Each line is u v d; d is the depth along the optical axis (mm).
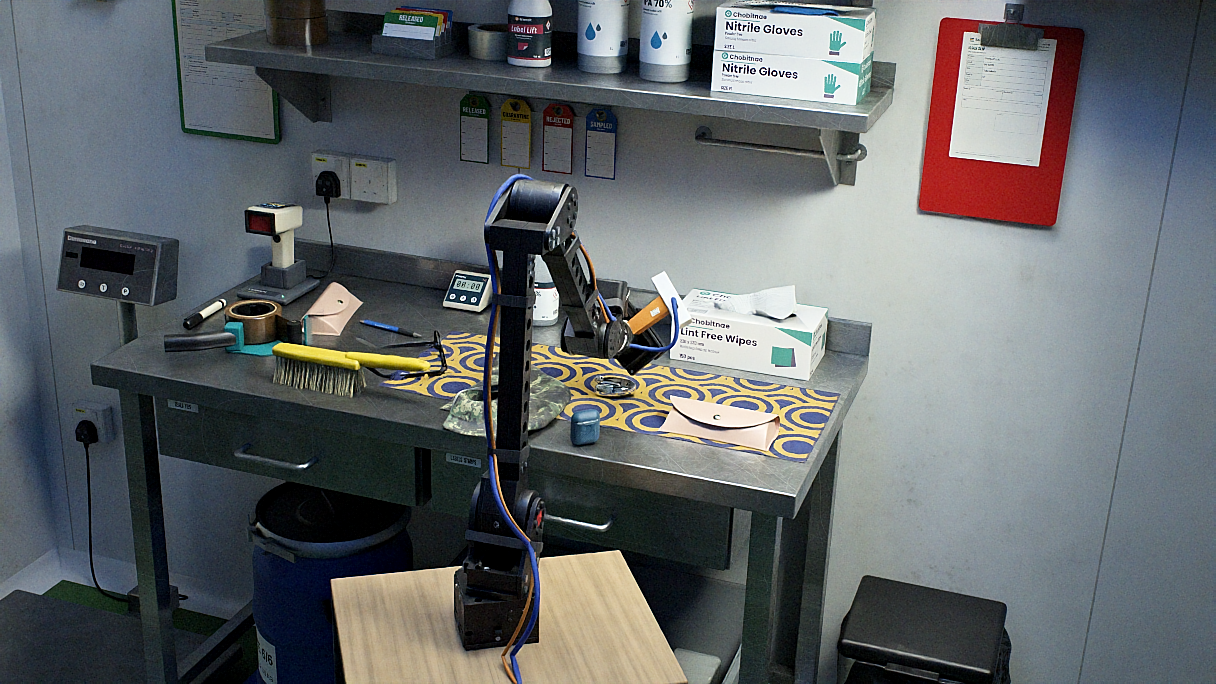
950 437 2633
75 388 3305
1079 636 2679
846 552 2783
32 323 3282
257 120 2887
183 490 3298
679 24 2378
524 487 1854
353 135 2839
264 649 2751
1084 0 2308
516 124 2701
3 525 3302
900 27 2419
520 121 2696
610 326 2157
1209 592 2567
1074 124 2377
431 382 2409
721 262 2668
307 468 2350
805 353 2459
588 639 1862
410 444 2272
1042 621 2693
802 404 2379
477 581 1823
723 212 2634
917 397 2628
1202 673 2622
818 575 2711
